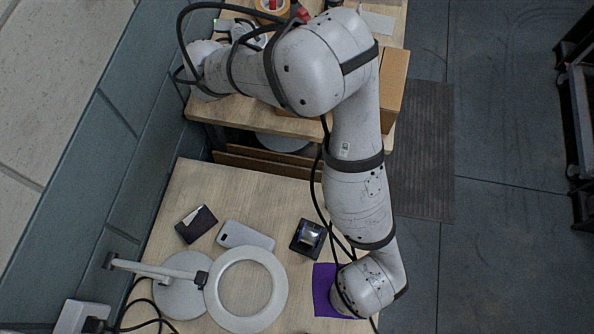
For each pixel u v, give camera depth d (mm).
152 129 891
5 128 485
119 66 712
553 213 1806
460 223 1786
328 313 897
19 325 580
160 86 892
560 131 1990
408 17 2318
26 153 527
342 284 637
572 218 1796
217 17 1192
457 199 1835
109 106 710
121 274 869
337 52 354
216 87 568
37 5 500
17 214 531
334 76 354
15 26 473
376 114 431
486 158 1925
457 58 2188
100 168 711
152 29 808
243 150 1231
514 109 2046
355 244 545
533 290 1662
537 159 1923
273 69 371
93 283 759
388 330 1595
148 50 807
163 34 861
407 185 1860
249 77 436
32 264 579
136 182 860
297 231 926
